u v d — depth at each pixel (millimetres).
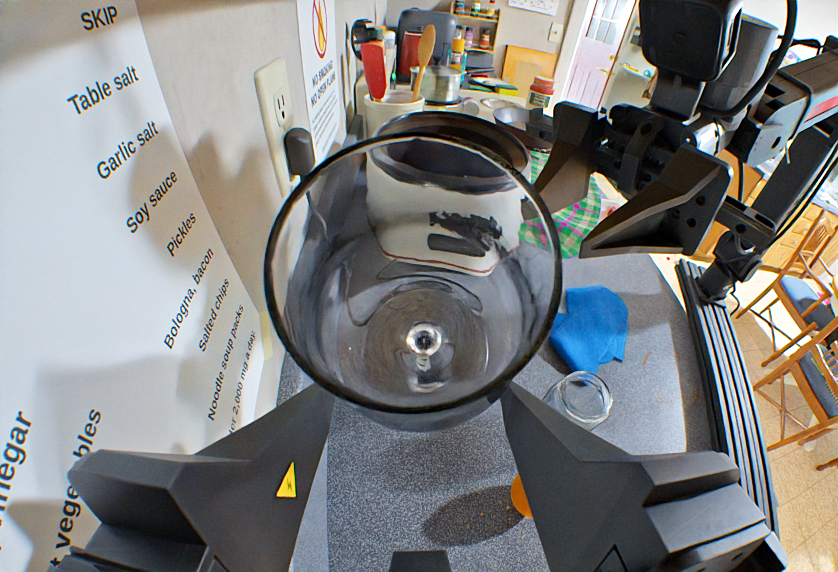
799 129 191
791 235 2182
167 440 109
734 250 441
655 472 54
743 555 51
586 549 72
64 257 58
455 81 964
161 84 86
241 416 182
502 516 315
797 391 1775
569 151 157
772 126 169
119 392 84
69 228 59
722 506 53
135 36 62
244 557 57
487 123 493
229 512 54
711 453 59
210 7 99
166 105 94
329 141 418
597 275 560
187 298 130
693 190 128
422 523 300
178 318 123
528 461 103
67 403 60
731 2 81
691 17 95
